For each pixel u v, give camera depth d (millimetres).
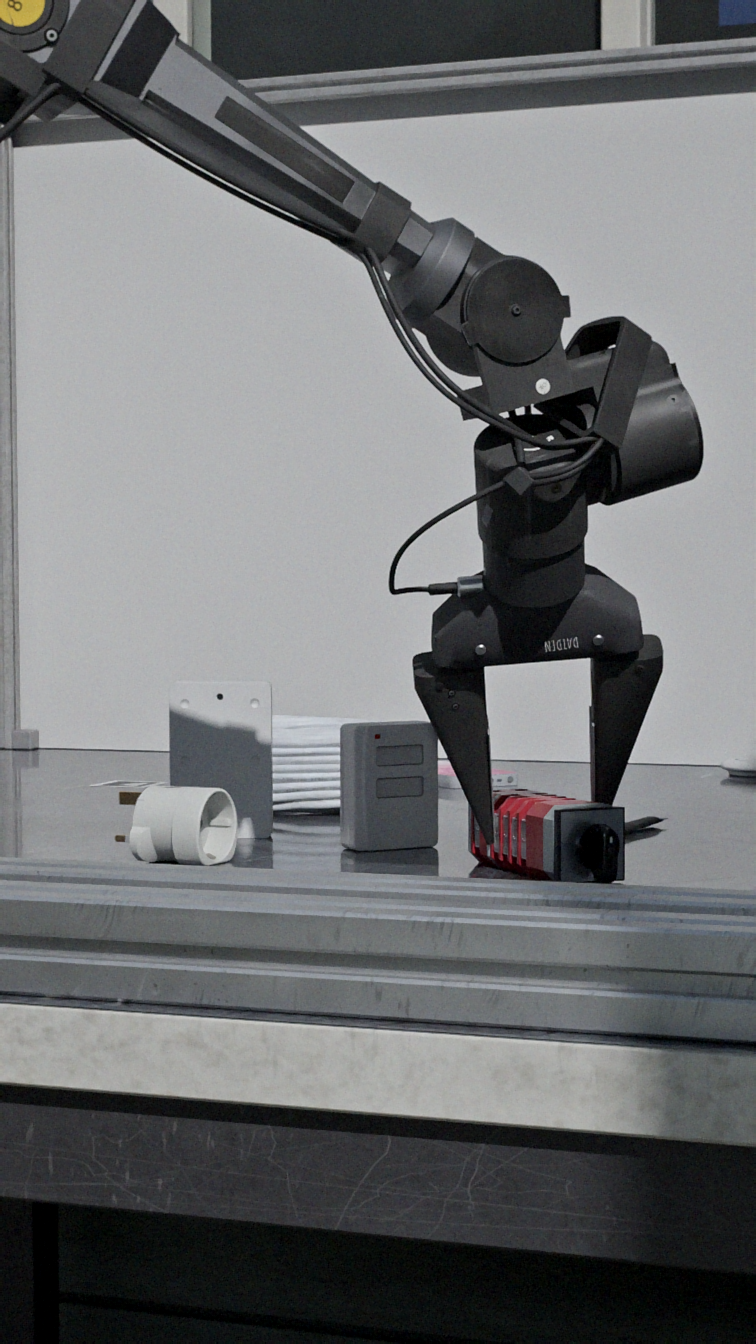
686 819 1527
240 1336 2146
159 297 2083
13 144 2126
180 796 1304
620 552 1948
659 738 1945
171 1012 875
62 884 939
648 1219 823
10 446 2127
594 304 1945
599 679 1199
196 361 2074
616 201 1934
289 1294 2127
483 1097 832
